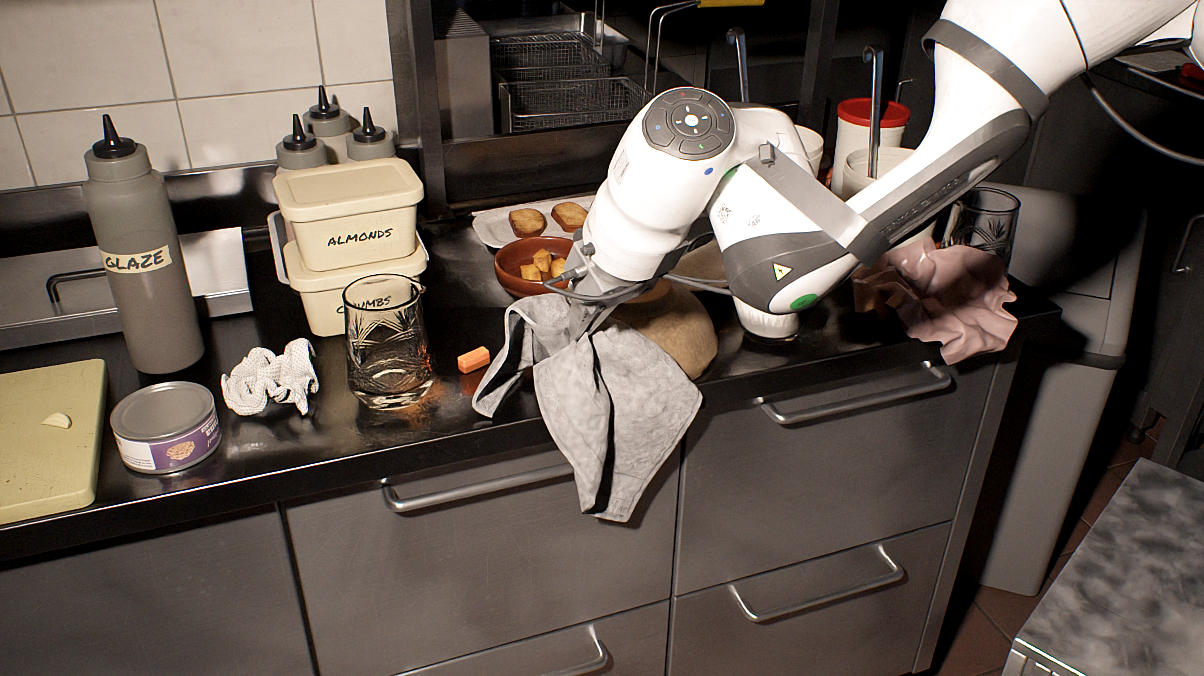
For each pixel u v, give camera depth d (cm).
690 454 123.8
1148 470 116.8
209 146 139.6
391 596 118.0
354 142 124.1
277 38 135.5
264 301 127.2
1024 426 185.7
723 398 114.5
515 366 111.2
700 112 74.3
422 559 116.7
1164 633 95.3
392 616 119.7
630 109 170.8
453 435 103.4
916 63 302.8
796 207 76.4
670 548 131.5
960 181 73.0
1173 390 234.0
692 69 455.4
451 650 126.5
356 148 123.5
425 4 134.2
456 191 154.4
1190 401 207.7
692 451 123.7
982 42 70.2
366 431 103.6
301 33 136.3
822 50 160.2
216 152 140.3
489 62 153.5
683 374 109.2
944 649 194.7
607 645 137.2
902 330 122.9
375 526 111.6
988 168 74.0
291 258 117.8
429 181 147.5
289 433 103.1
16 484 92.6
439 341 119.3
